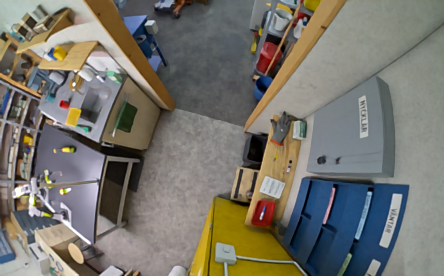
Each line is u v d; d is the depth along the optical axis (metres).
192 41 2.145
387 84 0.282
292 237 0.635
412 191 0.150
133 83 1.177
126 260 1.516
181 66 2.049
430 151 0.116
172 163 1.797
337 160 0.441
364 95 0.344
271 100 0.902
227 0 2.396
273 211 0.830
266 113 1.120
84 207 0.998
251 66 2.046
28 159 1.276
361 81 0.424
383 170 0.234
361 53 0.315
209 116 1.904
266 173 0.899
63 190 0.977
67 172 1.056
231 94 1.960
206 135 1.860
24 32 0.249
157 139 1.852
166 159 1.806
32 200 0.565
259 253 0.570
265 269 0.437
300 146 0.928
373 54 0.284
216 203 1.362
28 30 0.258
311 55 0.448
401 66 0.213
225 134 1.862
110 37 0.597
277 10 1.048
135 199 1.707
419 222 0.096
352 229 0.292
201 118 1.900
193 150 1.827
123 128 1.147
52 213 0.763
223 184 1.752
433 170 0.098
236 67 2.041
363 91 0.350
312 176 0.690
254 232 0.837
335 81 0.511
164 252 1.572
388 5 0.116
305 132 0.904
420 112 0.156
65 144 1.110
